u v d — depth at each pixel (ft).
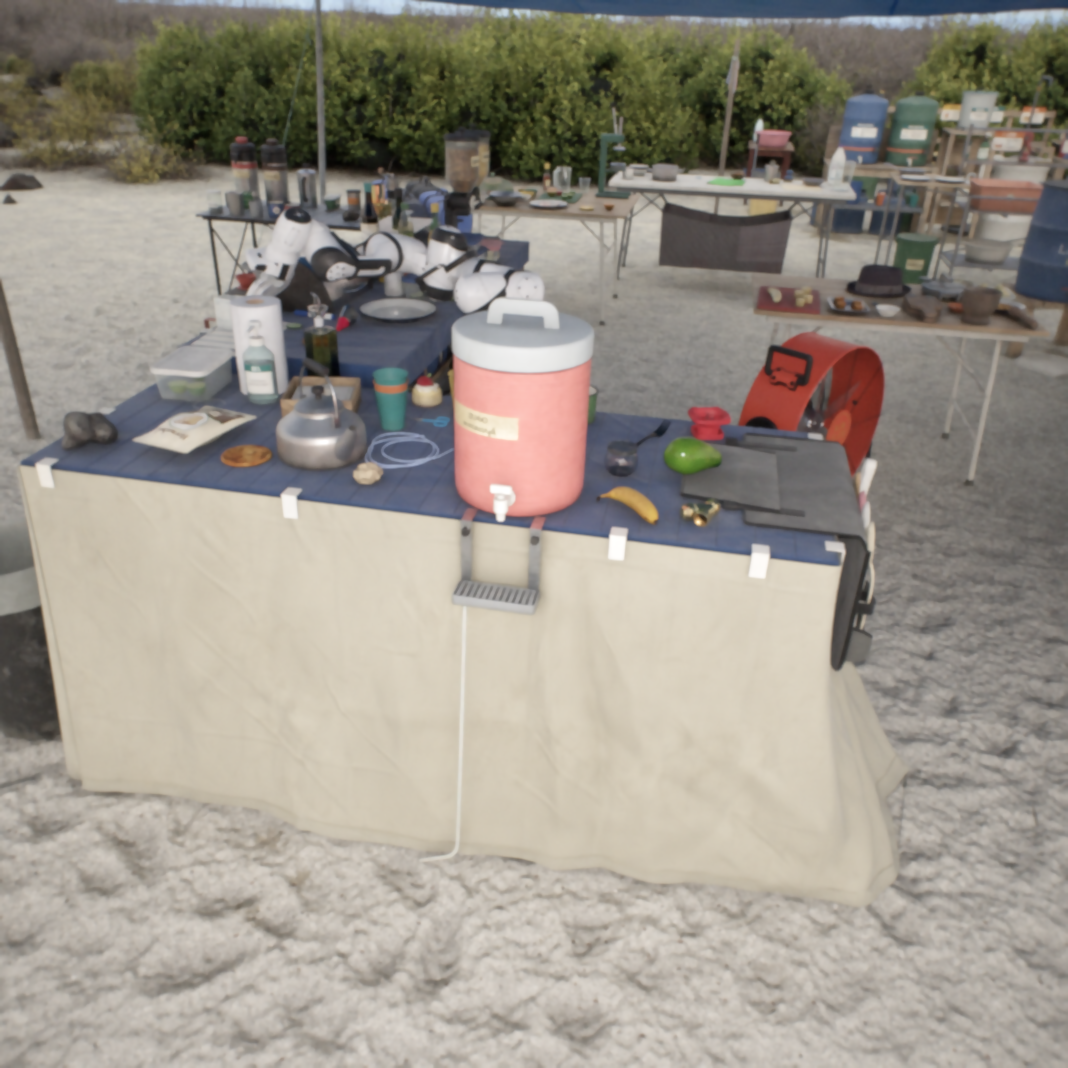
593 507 6.133
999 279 25.067
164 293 21.369
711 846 6.780
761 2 15.657
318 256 8.000
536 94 37.926
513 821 6.970
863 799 6.827
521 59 38.425
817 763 6.309
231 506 6.286
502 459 5.766
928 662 9.521
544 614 6.088
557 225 30.370
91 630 7.003
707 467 6.470
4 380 15.999
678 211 23.429
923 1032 5.981
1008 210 22.437
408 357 8.228
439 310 9.578
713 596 5.847
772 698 6.136
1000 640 9.913
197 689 7.012
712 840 6.761
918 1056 5.841
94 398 15.389
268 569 6.449
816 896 6.852
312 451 6.434
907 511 12.569
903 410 16.011
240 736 7.189
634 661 6.146
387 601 6.354
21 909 6.600
